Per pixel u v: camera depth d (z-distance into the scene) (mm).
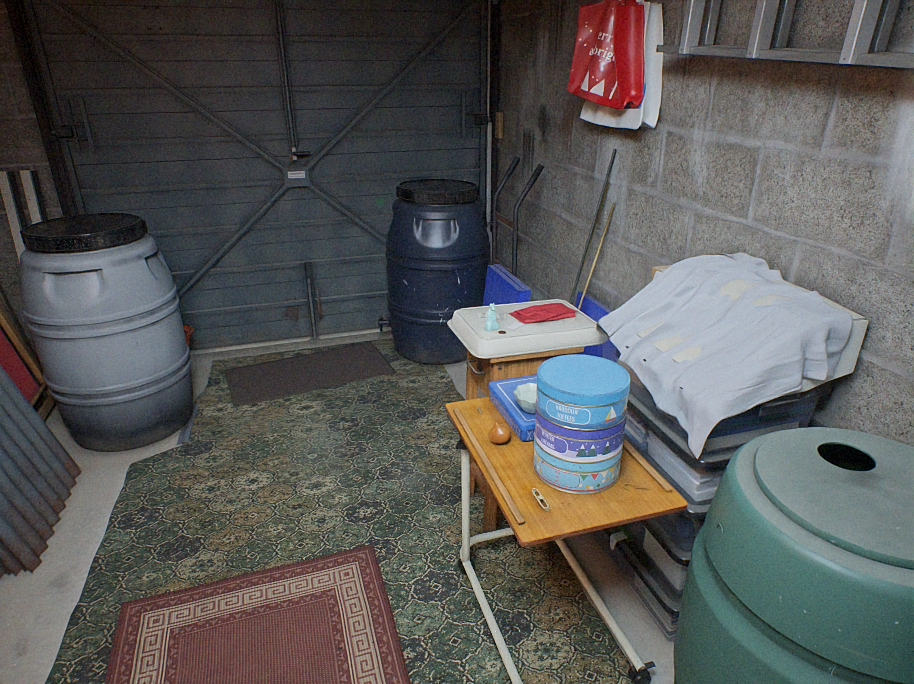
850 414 1542
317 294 3700
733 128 1807
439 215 3123
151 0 2956
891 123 1350
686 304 1638
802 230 1615
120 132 3129
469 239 3203
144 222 2620
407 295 3302
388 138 3529
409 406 3042
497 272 3101
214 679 1677
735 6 1742
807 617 1039
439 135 3608
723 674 1199
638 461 1525
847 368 1485
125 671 1701
